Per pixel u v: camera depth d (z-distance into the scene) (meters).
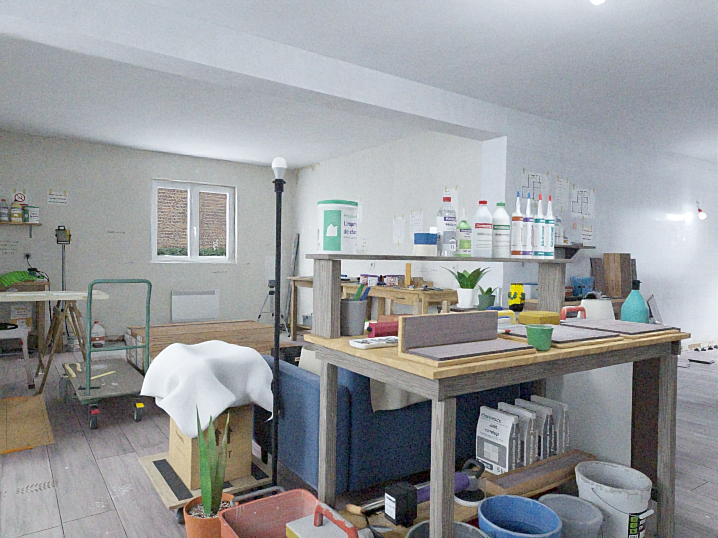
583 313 2.427
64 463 2.755
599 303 2.698
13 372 4.790
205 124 5.301
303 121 5.092
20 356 5.514
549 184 4.895
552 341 1.704
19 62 3.724
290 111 4.752
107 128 5.590
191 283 7.110
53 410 3.662
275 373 2.055
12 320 5.759
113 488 2.468
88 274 6.383
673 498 2.123
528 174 4.706
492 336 1.681
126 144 6.383
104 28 2.670
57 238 6.052
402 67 3.609
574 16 2.839
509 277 4.604
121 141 6.220
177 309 6.930
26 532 2.090
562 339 1.720
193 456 2.175
